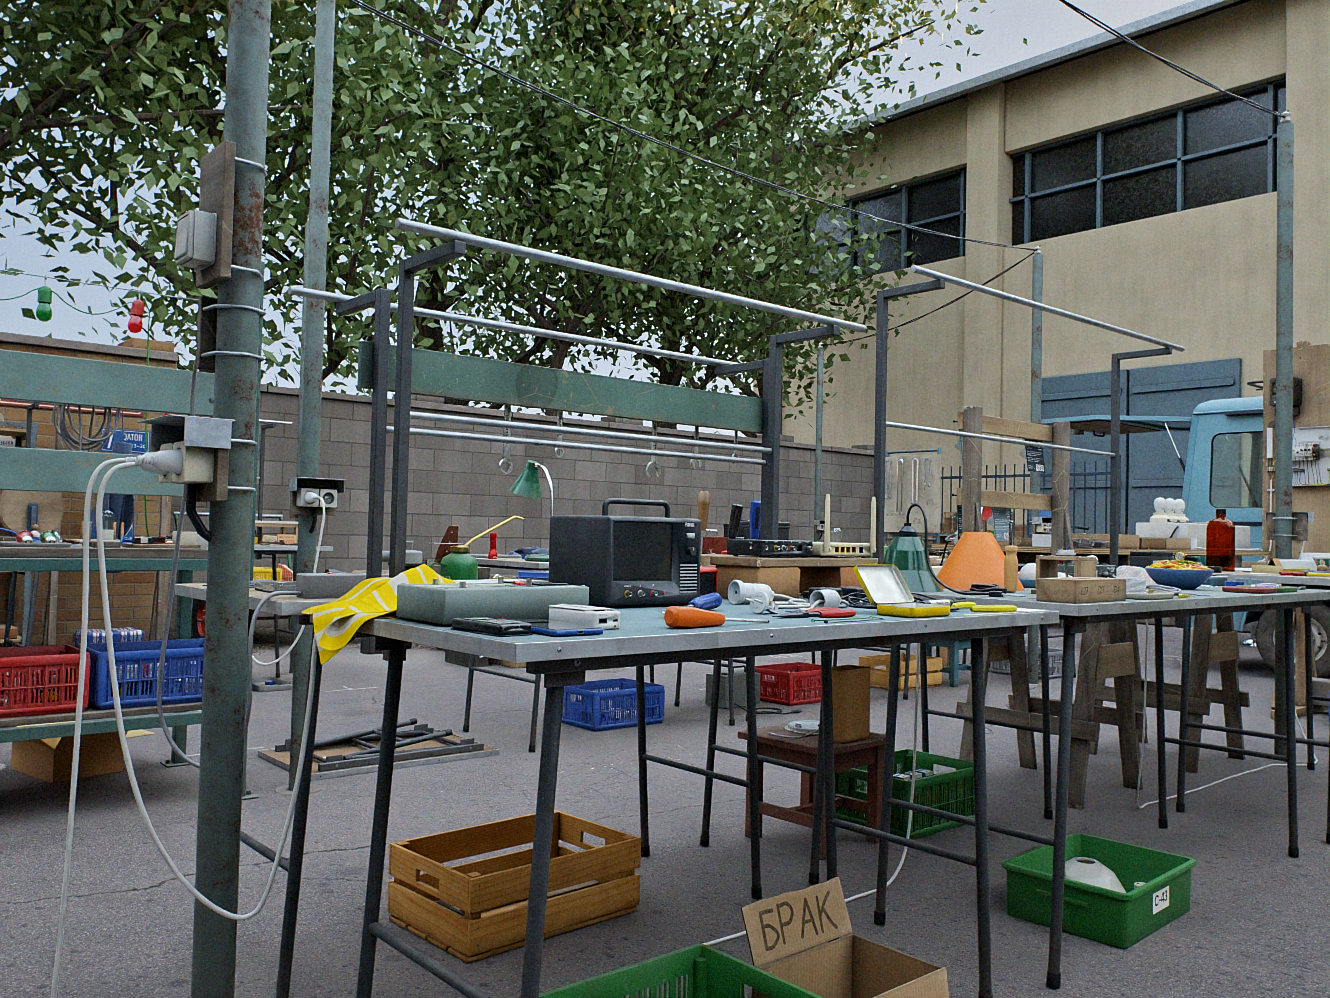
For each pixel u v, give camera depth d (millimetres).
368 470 9334
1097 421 8148
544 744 1290
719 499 12130
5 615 6534
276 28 9305
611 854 2364
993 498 3164
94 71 8179
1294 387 5507
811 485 13168
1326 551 5448
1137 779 3737
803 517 13065
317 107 3500
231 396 1573
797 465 13003
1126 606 2123
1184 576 2734
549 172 11708
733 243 12579
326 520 9078
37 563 2976
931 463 9283
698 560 1856
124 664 3182
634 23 12696
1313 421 5517
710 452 12045
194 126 8536
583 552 1775
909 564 2355
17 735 2940
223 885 1555
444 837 2427
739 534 4946
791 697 5389
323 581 1813
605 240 10261
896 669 2417
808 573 2234
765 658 7452
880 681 6089
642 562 1779
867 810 3032
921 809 2324
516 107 11211
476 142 10104
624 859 2391
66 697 3280
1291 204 4385
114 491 3141
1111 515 3309
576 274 10577
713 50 12901
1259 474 8283
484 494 10102
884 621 1616
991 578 2471
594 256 10839
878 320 2552
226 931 1558
